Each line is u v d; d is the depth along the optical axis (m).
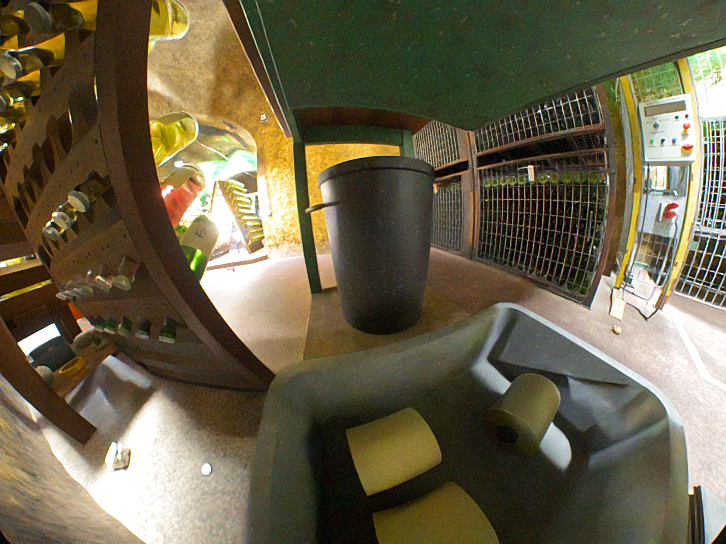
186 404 0.221
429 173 0.261
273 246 2.214
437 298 0.480
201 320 0.178
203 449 0.127
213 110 1.134
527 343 0.159
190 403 0.232
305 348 0.320
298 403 0.133
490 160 1.141
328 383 0.155
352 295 0.340
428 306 0.445
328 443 0.129
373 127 0.474
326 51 0.090
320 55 0.094
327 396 0.159
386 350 0.172
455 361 0.197
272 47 0.066
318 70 0.119
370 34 0.069
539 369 0.125
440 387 0.197
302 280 1.317
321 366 0.153
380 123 0.455
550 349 0.118
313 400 0.152
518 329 0.182
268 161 1.861
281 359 0.512
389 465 0.071
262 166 1.858
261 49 0.083
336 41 0.077
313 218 2.250
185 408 0.207
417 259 0.303
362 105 0.214
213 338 0.199
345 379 0.158
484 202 1.270
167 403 0.186
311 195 2.151
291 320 0.768
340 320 0.421
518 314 0.186
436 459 0.073
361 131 0.471
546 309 0.518
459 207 1.514
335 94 0.177
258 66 0.138
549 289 0.640
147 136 0.060
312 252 0.548
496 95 0.126
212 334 0.196
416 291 0.330
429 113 0.228
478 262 1.329
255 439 0.210
